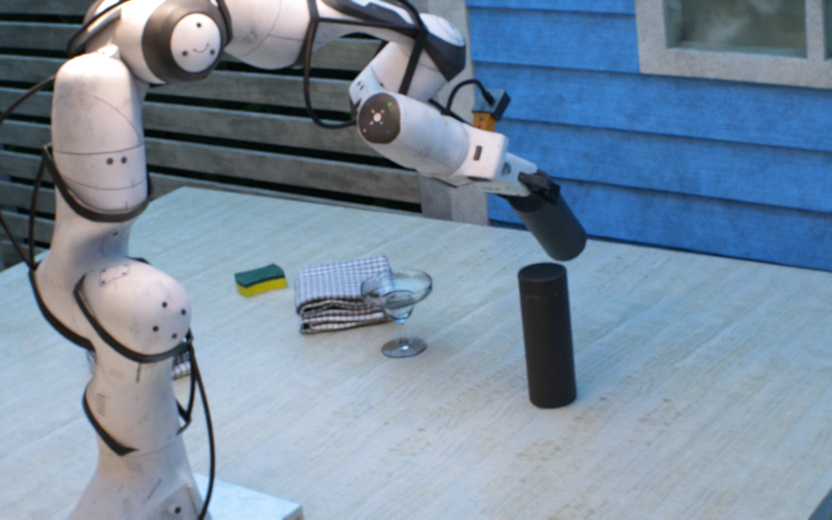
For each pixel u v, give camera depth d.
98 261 1.755
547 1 2.795
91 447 2.183
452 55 1.946
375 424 2.153
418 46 1.920
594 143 2.857
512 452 2.026
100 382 1.760
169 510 1.819
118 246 1.790
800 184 2.597
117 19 1.709
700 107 2.674
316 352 2.418
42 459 2.162
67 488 2.069
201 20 1.670
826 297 2.382
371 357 2.375
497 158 1.964
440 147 1.943
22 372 2.476
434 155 1.944
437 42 1.935
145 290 1.683
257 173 3.493
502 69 2.937
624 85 2.767
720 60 2.601
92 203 1.694
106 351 1.723
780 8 2.577
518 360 2.301
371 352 2.393
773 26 2.599
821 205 2.580
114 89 1.677
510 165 2.045
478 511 1.889
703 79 2.657
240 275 2.715
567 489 1.914
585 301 2.486
